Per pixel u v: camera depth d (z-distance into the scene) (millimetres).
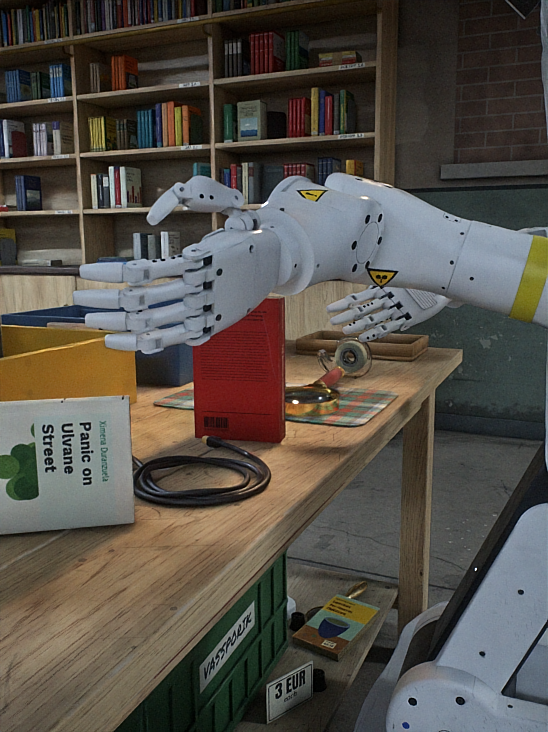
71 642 419
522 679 962
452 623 859
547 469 749
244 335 817
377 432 896
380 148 3233
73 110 4184
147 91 3676
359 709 1466
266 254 543
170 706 914
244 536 568
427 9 3313
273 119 3621
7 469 557
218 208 526
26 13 3944
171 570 510
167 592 478
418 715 847
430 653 882
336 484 748
